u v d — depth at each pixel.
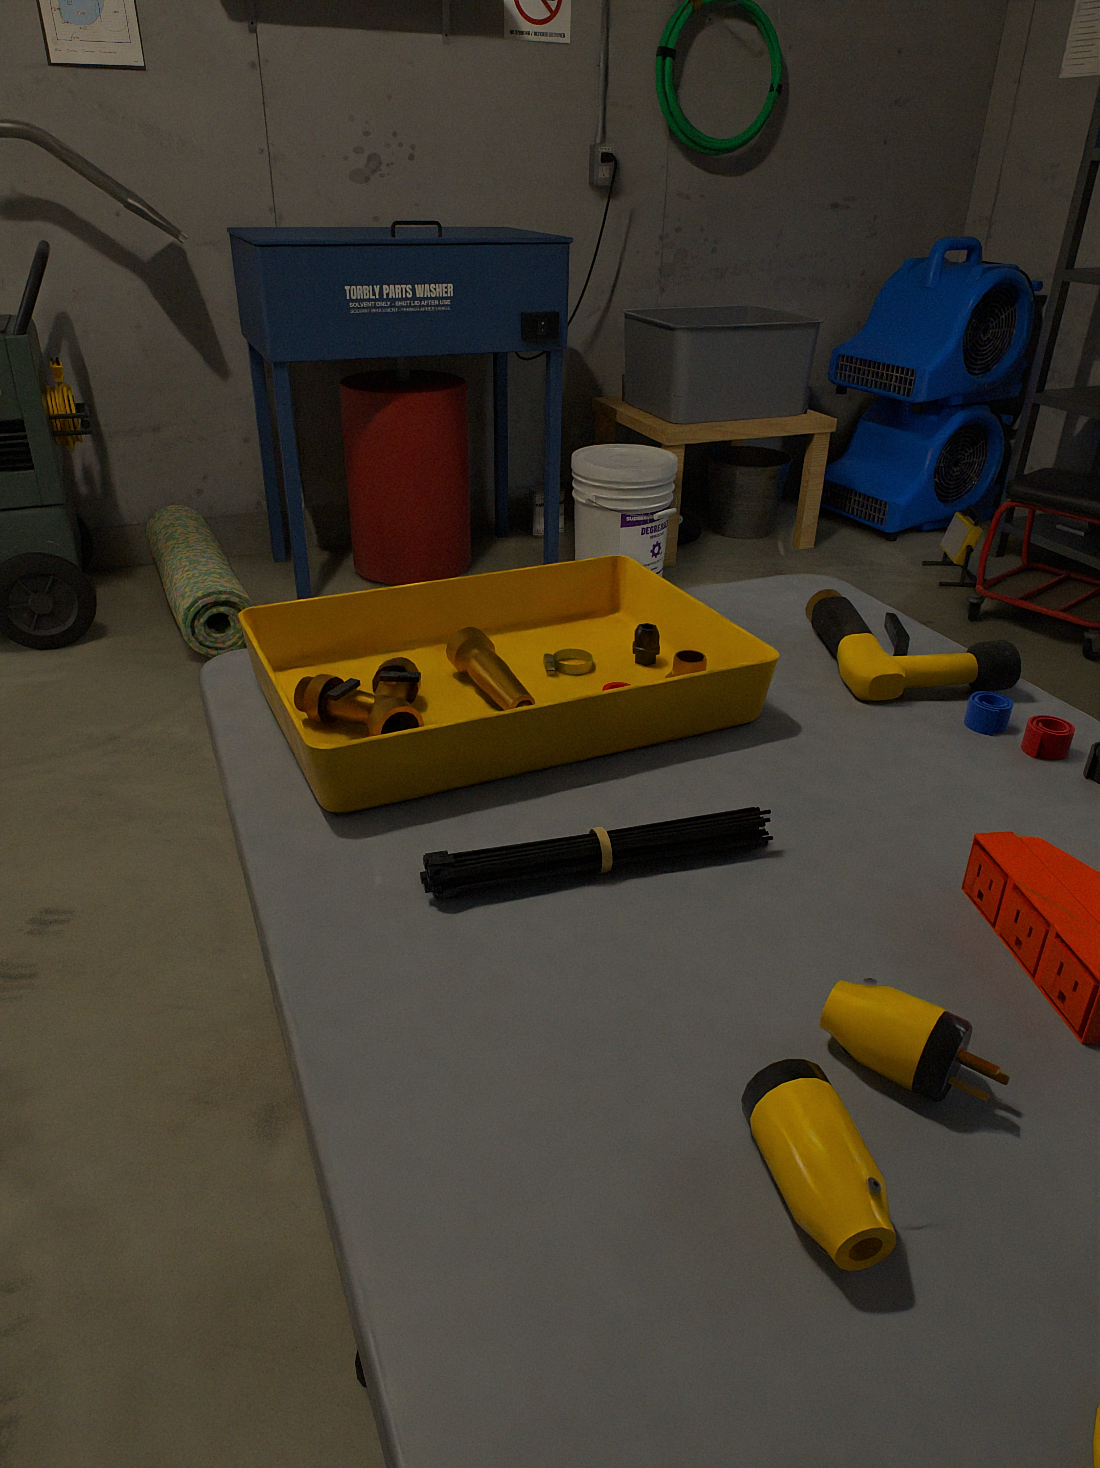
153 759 2.147
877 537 3.530
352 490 2.957
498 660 0.765
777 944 0.539
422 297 2.579
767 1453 0.325
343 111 2.810
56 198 2.660
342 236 2.525
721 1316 0.363
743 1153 0.424
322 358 2.556
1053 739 0.706
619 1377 0.345
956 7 3.315
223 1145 1.309
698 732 0.730
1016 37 3.365
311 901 0.563
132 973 1.583
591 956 0.528
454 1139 0.428
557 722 0.667
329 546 3.353
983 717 0.739
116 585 3.016
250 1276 1.156
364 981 0.509
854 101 3.332
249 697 0.776
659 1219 0.397
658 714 0.702
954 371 3.260
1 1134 1.318
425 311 2.597
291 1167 1.282
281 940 0.535
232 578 2.615
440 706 0.760
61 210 2.676
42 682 2.452
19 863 1.824
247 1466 0.988
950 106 3.464
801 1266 0.381
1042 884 0.524
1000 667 0.779
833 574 3.199
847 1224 0.365
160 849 1.868
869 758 0.711
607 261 3.271
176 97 2.657
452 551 3.027
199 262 2.848
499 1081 0.455
